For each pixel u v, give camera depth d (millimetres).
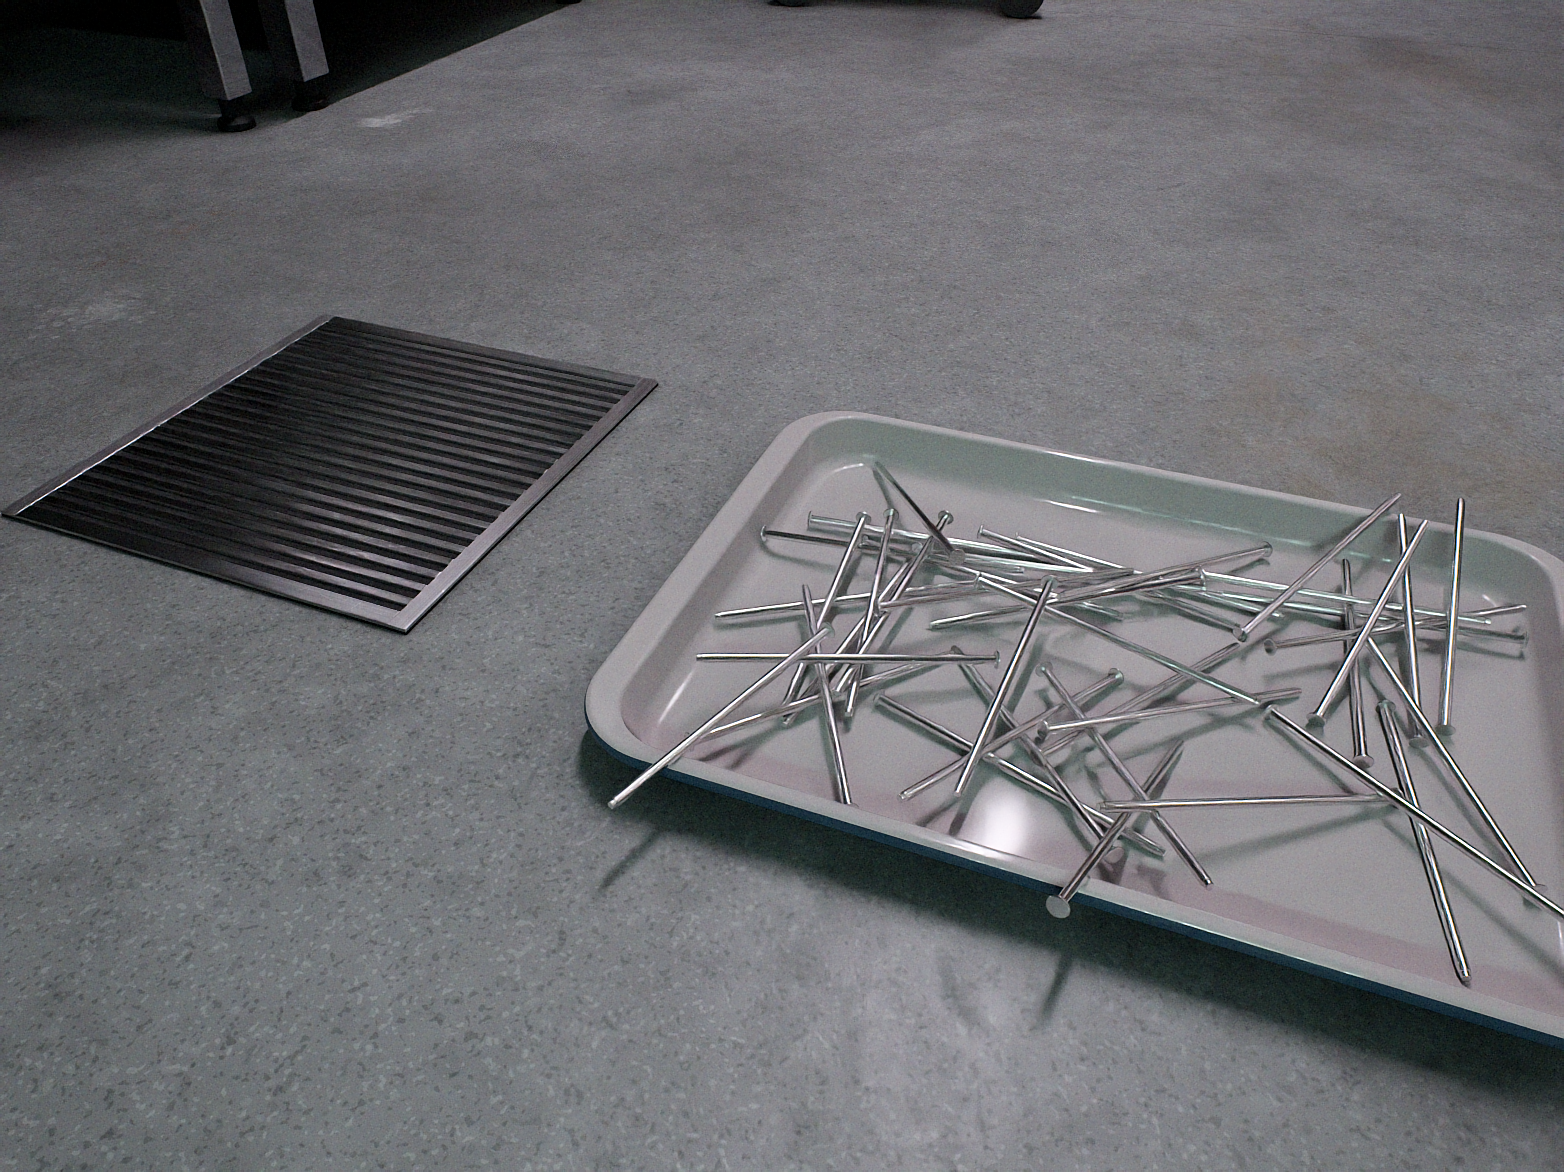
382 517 706
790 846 511
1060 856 504
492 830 518
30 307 951
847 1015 446
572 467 752
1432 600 642
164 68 1532
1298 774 541
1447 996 420
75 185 1180
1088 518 706
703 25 1709
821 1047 436
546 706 580
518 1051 435
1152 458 762
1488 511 712
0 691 591
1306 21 1714
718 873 499
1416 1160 402
